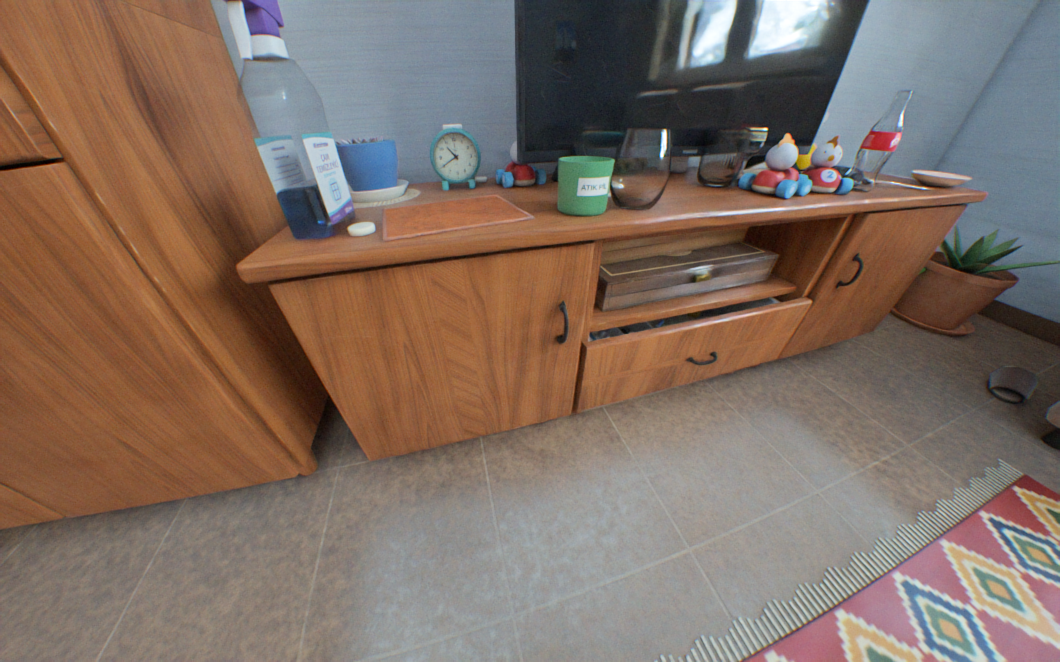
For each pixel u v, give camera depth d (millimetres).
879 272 648
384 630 413
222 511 549
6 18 188
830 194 515
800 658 363
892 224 561
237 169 469
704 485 582
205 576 457
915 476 560
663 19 435
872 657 354
